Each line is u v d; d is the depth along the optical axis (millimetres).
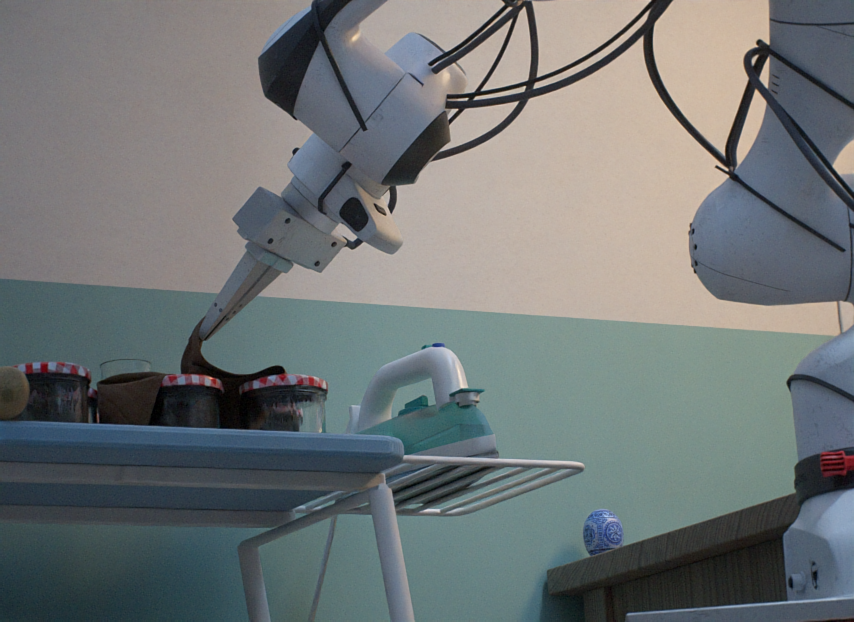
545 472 2444
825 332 3070
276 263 2336
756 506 2440
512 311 2857
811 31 2021
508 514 2786
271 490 2390
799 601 1839
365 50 2194
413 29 2890
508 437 2811
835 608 1835
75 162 2639
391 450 2279
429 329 2798
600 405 2882
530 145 2928
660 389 2929
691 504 2908
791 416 3012
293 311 2720
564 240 2917
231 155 2732
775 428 2996
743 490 2950
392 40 2873
